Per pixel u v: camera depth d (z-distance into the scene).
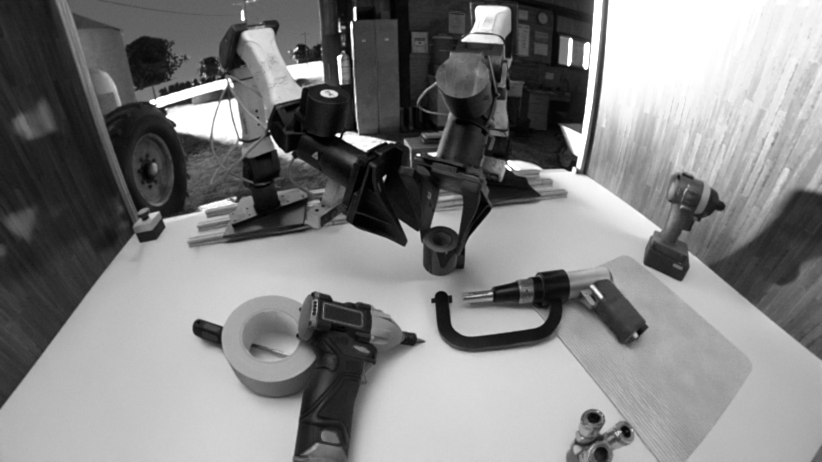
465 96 0.290
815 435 0.183
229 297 0.490
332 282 0.527
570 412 0.307
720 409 0.250
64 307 0.395
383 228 0.422
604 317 0.403
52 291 0.371
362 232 0.657
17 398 0.246
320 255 0.592
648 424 0.265
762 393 0.250
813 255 0.277
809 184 0.273
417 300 0.490
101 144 0.540
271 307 0.384
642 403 0.291
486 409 0.327
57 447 0.211
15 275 0.295
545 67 4.785
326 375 0.299
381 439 0.300
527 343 0.393
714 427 0.236
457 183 0.359
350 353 0.328
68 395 0.273
